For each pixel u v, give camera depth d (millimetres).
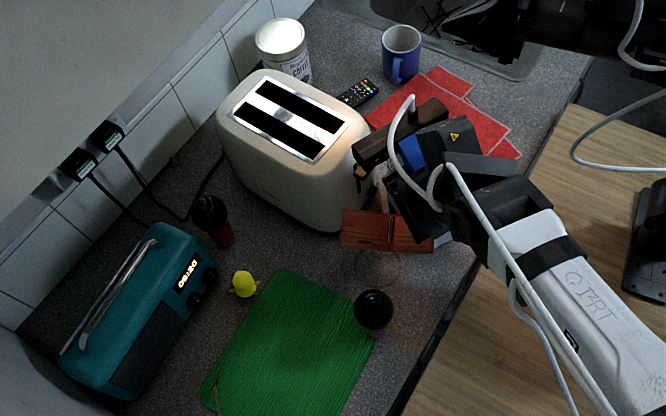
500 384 803
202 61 1043
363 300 774
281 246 983
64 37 421
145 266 815
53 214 900
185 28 528
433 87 1120
